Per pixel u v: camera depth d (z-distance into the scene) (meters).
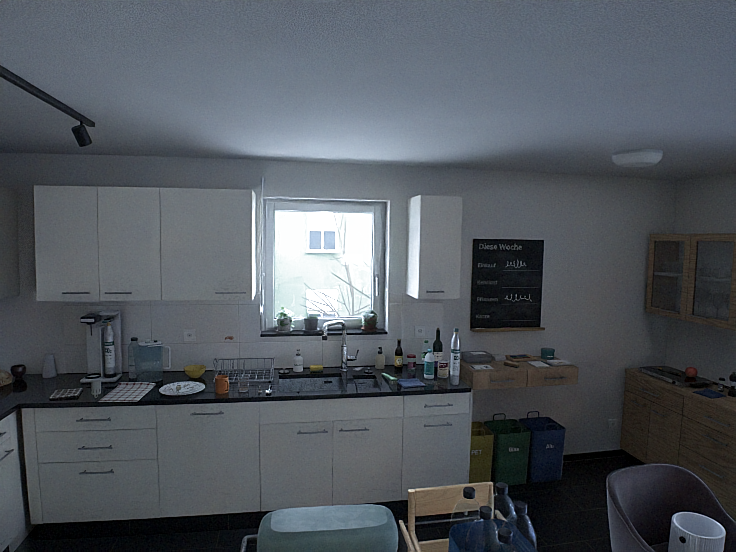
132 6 1.078
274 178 3.340
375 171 3.464
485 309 3.685
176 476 2.789
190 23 1.173
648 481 2.155
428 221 3.193
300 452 2.913
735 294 3.070
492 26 1.172
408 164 3.435
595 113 1.947
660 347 4.024
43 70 1.495
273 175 3.337
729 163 3.010
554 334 3.826
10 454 2.514
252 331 3.385
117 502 2.738
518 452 3.526
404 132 2.397
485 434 3.635
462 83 1.619
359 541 0.979
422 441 3.051
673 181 3.922
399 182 3.502
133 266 2.881
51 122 2.206
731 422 2.925
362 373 3.357
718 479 3.004
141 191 2.856
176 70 1.516
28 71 1.501
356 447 2.975
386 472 3.024
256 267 3.365
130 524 2.823
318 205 3.533
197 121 2.206
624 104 1.803
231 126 2.307
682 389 3.348
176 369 3.311
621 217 3.856
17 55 1.361
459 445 3.100
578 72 1.476
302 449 2.914
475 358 3.565
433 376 3.247
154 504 2.778
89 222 2.816
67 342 3.166
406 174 3.507
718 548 1.801
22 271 3.089
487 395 3.761
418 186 3.530
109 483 2.722
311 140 2.630
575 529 2.978
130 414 2.715
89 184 3.125
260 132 2.438
